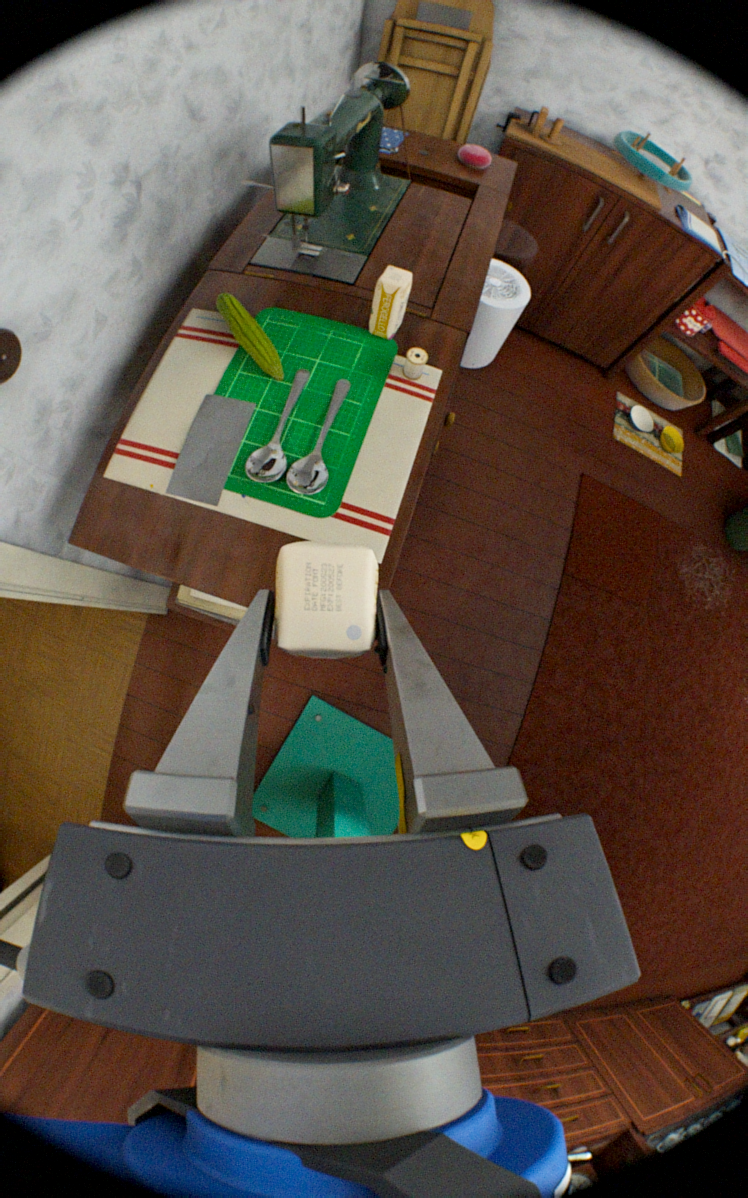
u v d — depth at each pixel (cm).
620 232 76.5
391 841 8.3
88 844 7.2
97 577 75.8
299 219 54.4
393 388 52.8
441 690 12.6
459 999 5.5
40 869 92.1
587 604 131.8
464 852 8.0
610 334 116.9
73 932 5.6
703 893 127.5
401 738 11.9
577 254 91.2
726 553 139.3
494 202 58.4
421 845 8.1
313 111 63.6
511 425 135.3
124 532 48.8
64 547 63.4
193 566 49.2
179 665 121.1
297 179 36.4
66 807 113.6
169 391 50.6
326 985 5.7
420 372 51.7
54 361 44.2
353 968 6.0
